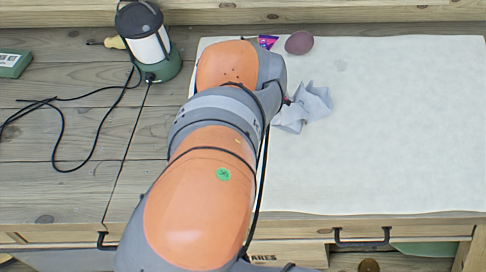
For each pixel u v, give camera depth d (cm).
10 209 106.6
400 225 107.0
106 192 109.0
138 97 125.9
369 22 142.6
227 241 58.5
